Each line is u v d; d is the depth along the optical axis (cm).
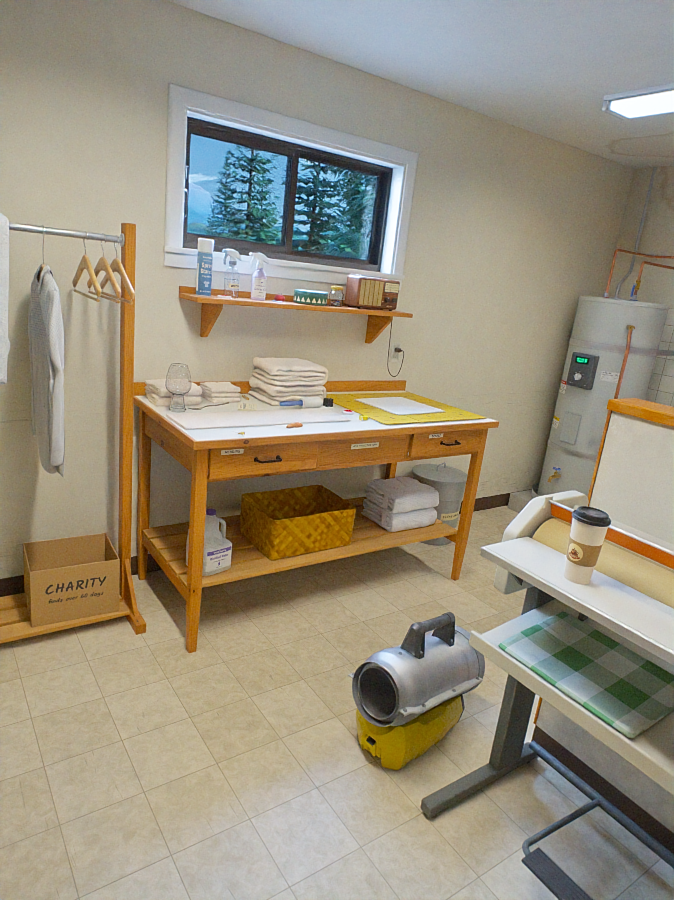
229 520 304.3
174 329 271.4
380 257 334.4
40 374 226.2
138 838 162.6
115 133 235.7
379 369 345.1
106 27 223.9
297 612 278.8
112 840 161.2
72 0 215.9
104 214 241.8
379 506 319.4
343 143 290.3
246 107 259.4
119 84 231.6
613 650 156.9
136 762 186.7
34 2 210.0
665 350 393.1
